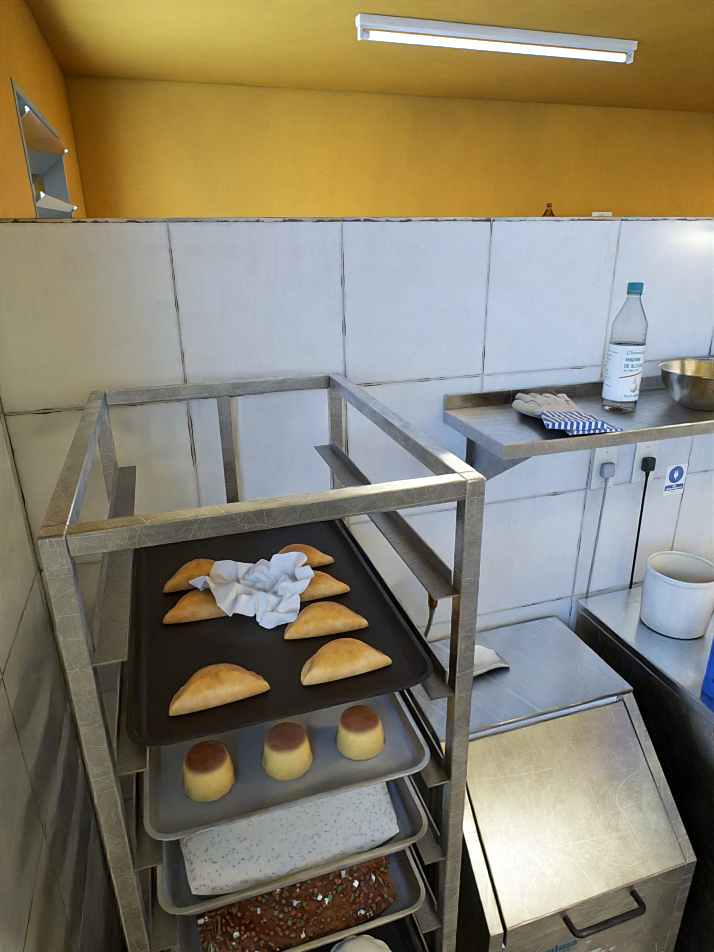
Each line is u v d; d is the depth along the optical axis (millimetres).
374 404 1011
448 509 1539
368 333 1320
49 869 1078
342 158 3628
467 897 1263
